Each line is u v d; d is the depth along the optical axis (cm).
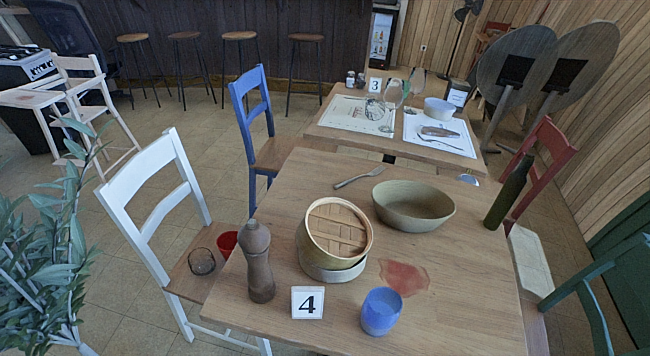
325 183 85.1
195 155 229.6
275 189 82.8
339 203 62.9
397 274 65.9
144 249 83.7
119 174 70.2
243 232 46.9
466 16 346.1
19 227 25.6
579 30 179.4
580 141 204.9
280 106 290.9
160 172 215.6
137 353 129.9
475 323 58.9
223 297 61.2
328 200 61.5
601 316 69.0
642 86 166.1
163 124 268.9
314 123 109.2
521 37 178.1
